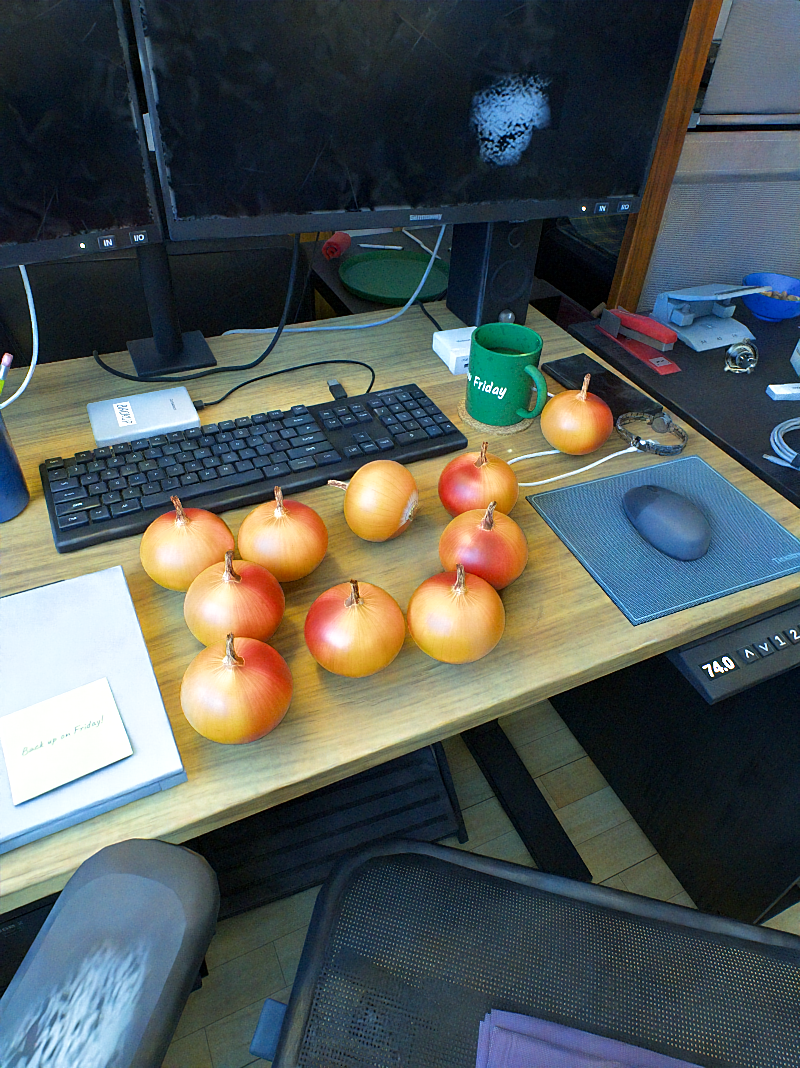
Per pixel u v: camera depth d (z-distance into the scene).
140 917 0.361
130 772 0.484
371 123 0.697
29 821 0.456
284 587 0.644
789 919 1.159
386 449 0.781
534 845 1.196
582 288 2.174
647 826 1.226
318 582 0.650
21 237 0.641
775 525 0.736
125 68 0.610
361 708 0.553
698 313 1.074
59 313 1.264
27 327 1.252
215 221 0.715
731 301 1.159
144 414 0.815
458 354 0.925
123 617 0.584
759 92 1.040
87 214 0.660
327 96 0.671
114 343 1.342
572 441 0.767
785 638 0.669
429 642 0.549
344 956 0.582
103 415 0.809
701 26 0.948
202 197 0.696
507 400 0.817
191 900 0.369
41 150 0.611
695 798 1.086
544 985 0.582
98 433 0.783
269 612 0.554
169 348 0.921
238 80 0.642
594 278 2.109
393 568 0.668
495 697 0.566
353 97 0.678
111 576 0.617
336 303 1.792
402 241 2.068
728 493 0.773
